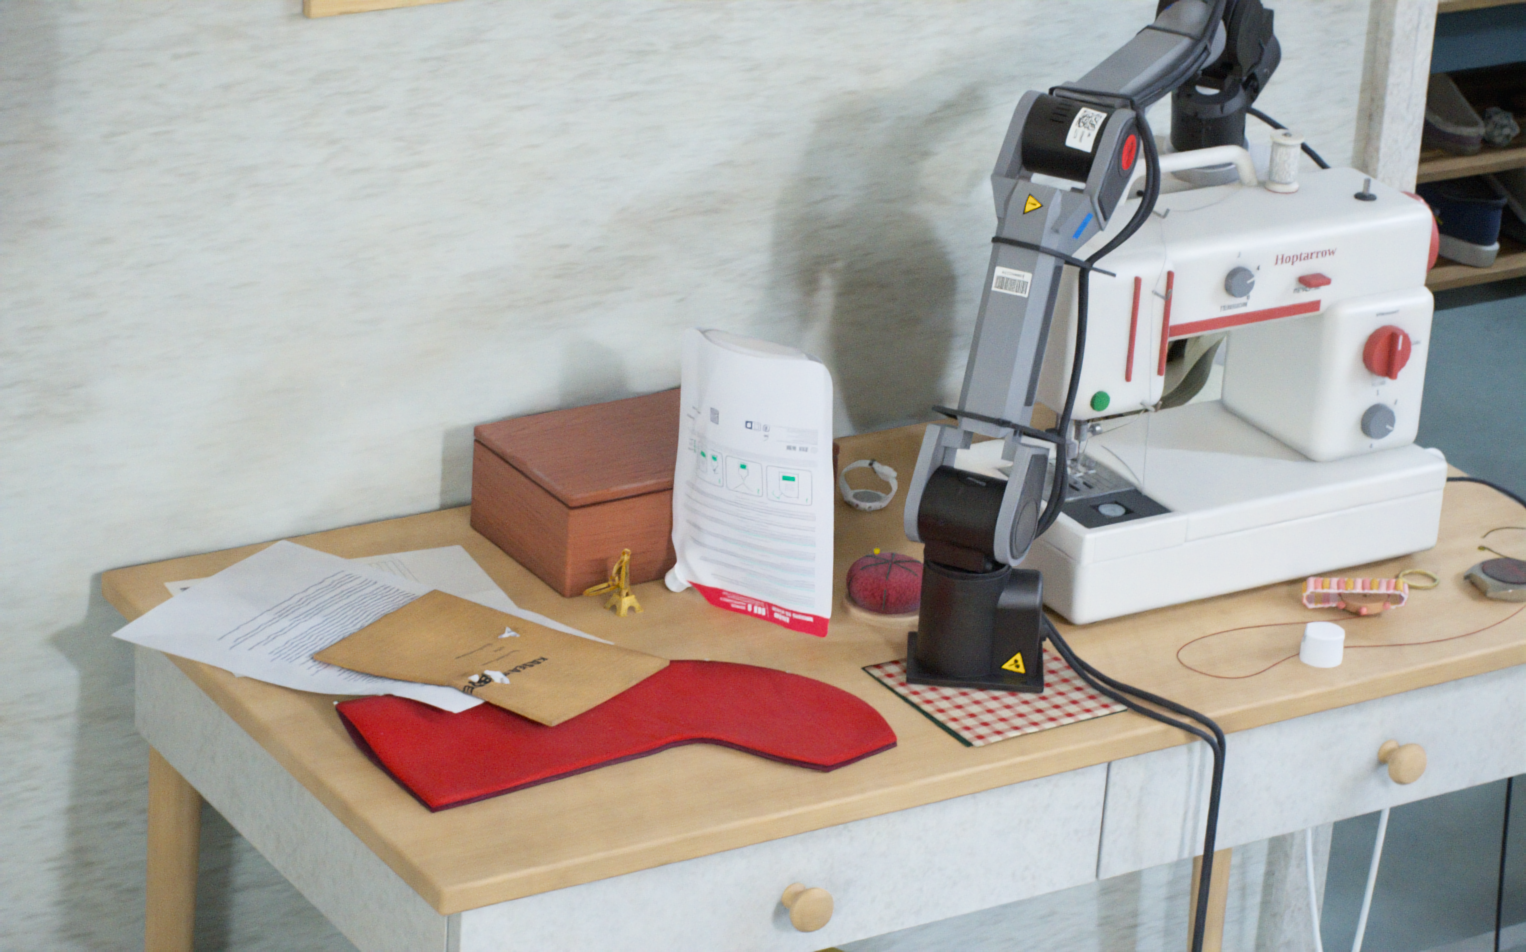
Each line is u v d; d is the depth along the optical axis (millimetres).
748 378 3303
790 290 3658
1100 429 3433
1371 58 3893
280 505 3478
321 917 3651
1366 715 3390
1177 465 3490
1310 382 3494
